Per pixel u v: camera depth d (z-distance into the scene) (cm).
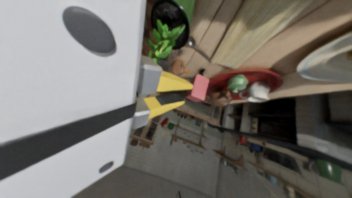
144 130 211.8
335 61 27.4
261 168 174.9
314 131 109.7
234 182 211.8
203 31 29.7
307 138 111.2
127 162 222.1
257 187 176.3
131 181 188.1
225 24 26.2
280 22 22.6
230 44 29.9
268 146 147.3
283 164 131.9
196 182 239.9
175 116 266.4
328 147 108.1
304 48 26.7
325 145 108.0
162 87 5.4
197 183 239.9
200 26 28.7
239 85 39.2
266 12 21.7
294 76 35.0
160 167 231.7
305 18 22.0
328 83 34.5
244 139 181.7
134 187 178.4
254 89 40.5
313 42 25.3
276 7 20.8
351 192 116.4
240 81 39.0
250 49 29.5
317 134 109.4
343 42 22.8
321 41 24.8
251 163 185.1
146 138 231.4
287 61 30.8
